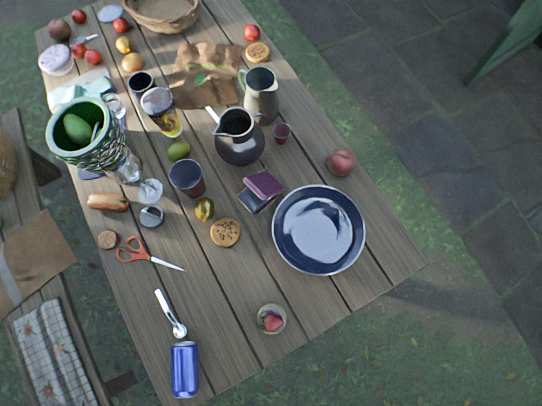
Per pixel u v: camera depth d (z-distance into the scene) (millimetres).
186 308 777
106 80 976
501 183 1721
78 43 1000
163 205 864
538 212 1668
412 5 2179
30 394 937
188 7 1107
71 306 1053
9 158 1146
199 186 798
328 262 803
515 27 1432
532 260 1573
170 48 1050
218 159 913
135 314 768
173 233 839
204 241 833
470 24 2140
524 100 1927
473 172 1736
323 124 959
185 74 996
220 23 1092
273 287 798
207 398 709
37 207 1162
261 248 830
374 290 800
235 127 898
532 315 1475
